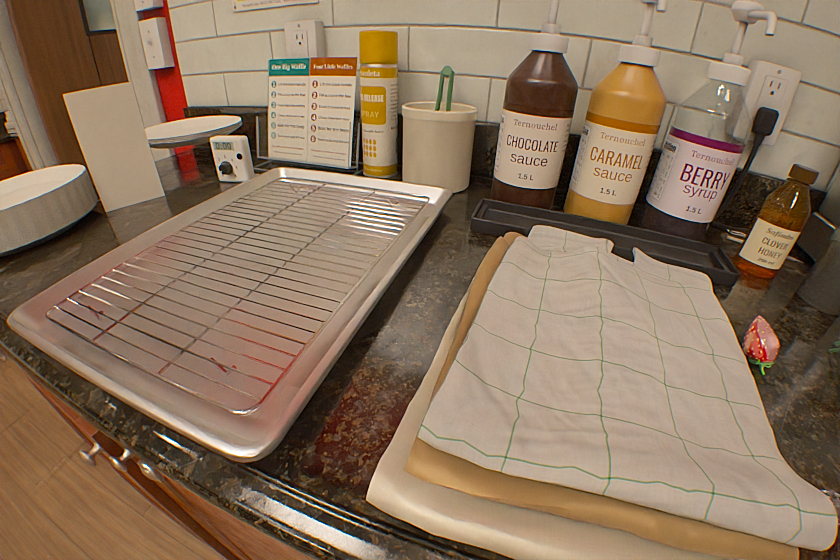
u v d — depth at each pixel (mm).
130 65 768
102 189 483
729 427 197
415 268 387
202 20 654
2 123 1666
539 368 240
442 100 611
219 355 269
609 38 471
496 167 514
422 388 239
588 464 161
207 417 222
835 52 354
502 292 306
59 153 1206
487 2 498
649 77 378
